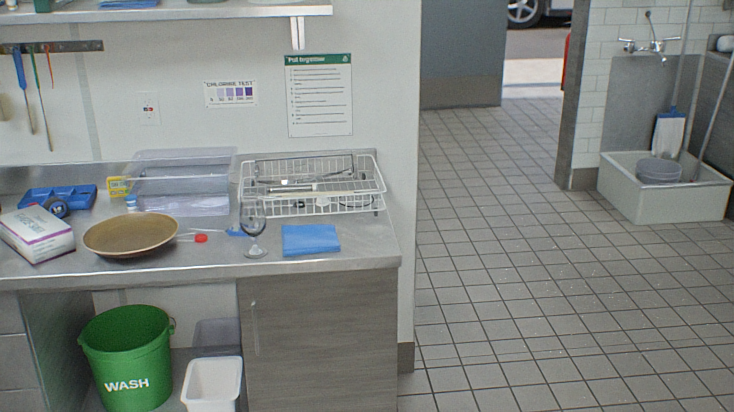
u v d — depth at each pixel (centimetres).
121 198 223.3
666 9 408.0
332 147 235.4
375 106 231.1
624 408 257.8
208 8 188.2
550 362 283.9
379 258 186.7
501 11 595.0
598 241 382.9
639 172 402.5
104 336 232.2
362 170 236.5
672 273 349.7
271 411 206.6
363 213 211.4
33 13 183.6
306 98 227.0
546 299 328.3
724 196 398.6
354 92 228.3
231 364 227.6
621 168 416.0
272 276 187.5
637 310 318.8
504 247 377.2
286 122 229.9
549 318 313.5
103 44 212.8
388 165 240.5
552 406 259.3
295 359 199.7
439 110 618.7
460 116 601.5
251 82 222.7
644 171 400.9
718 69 409.4
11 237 188.1
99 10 186.3
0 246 192.9
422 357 288.0
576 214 415.5
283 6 190.3
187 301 253.9
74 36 210.6
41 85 215.8
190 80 220.5
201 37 215.3
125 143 226.6
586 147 439.7
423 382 272.9
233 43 217.2
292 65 222.0
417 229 398.3
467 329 306.1
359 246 191.5
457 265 359.3
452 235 391.0
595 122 433.4
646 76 423.6
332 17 217.4
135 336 238.9
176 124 225.9
